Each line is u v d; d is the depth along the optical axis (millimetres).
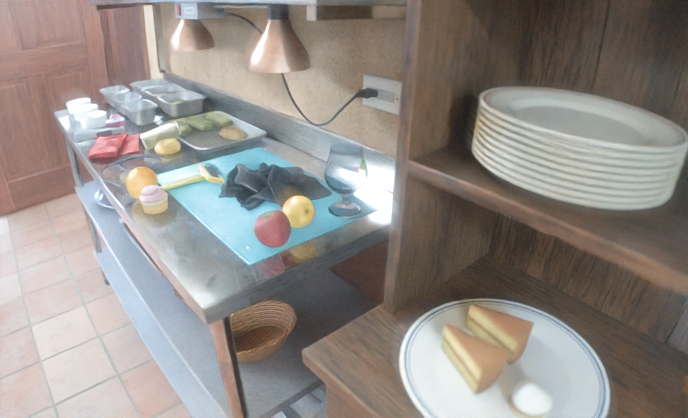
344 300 1238
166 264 750
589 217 460
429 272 751
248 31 1314
